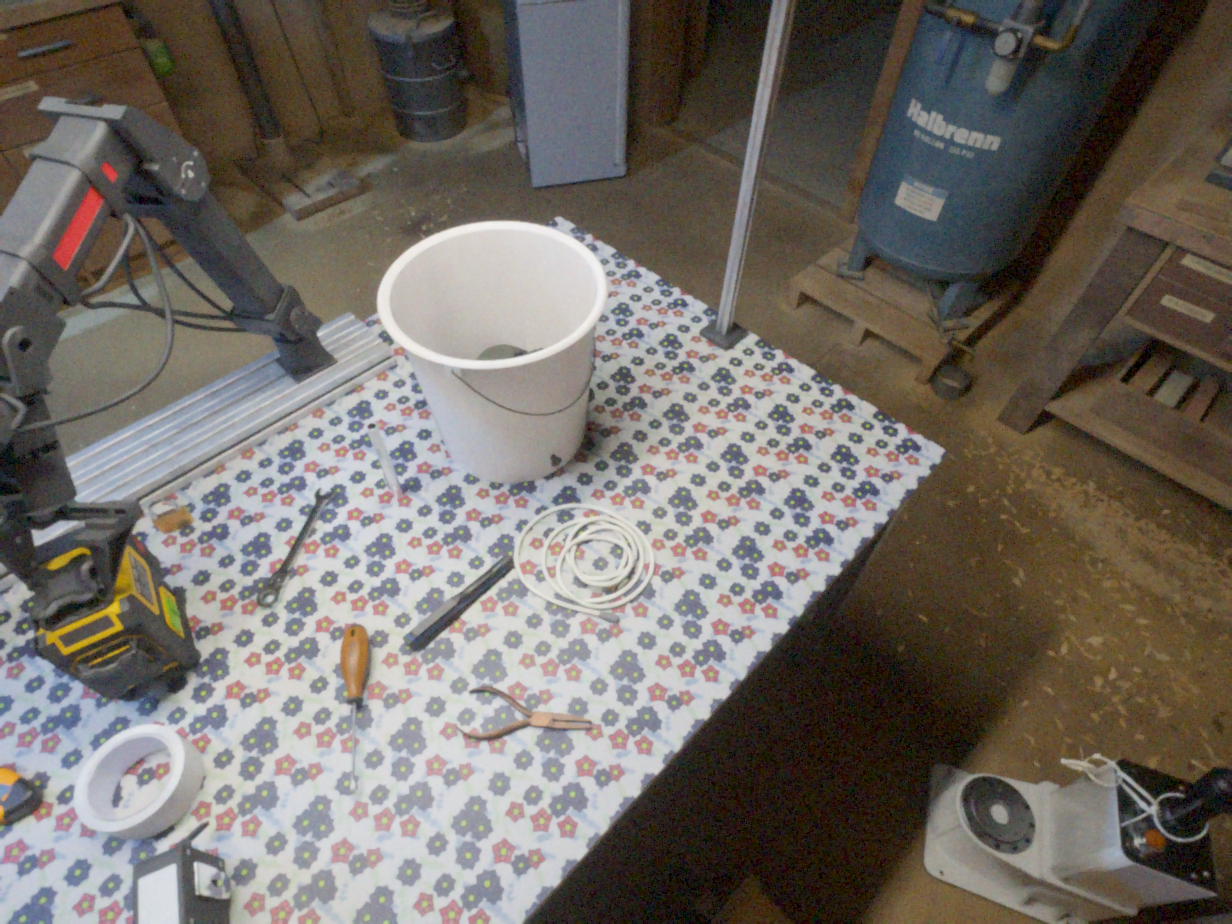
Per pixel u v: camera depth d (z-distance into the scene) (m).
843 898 1.356
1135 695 1.610
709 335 1.166
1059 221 2.231
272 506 0.959
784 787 1.479
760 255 2.645
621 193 2.903
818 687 1.613
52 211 0.615
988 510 1.926
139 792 0.734
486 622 0.855
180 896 0.599
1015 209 1.890
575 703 0.794
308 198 2.758
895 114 1.934
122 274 2.515
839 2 4.223
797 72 3.626
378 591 0.880
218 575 0.892
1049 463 2.029
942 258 2.020
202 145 2.959
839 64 3.688
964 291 2.136
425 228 2.729
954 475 2.000
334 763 0.752
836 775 1.495
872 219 2.116
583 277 0.910
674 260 2.621
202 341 2.320
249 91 2.693
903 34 2.252
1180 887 1.069
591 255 0.884
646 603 0.872
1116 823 1.103
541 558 0.906
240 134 3.037
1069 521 1.904
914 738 1.545
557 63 2.544
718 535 0.936
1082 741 1.545
